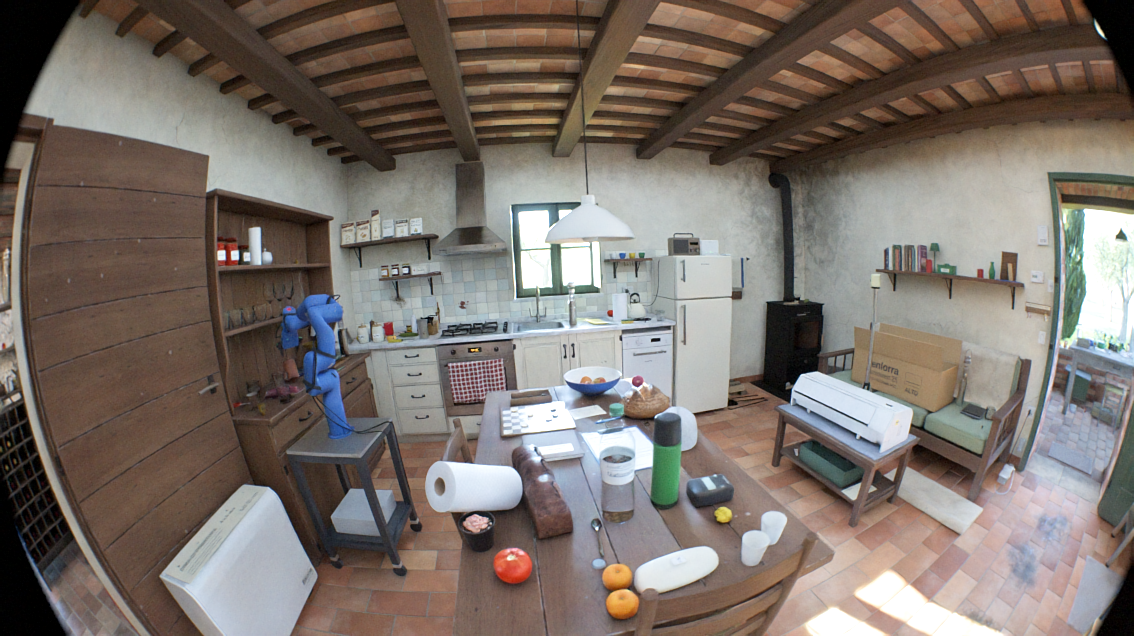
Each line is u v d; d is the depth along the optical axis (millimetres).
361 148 2248
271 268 1552
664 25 1354
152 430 622
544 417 1547
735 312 3827
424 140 2742
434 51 1248
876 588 1009
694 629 513
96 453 327
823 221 3494
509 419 1535
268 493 1076
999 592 537
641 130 2865
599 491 1013
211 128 1003
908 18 762
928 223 2137
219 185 1176
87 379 341
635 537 802
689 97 2209
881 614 860
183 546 607
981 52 593
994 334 1573
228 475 992
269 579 855
